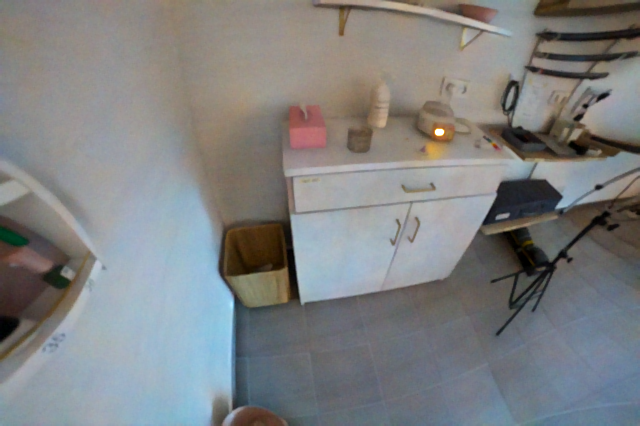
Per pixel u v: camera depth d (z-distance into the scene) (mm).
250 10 650
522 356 950
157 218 588
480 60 844
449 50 815
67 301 213
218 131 928
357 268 1063
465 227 998
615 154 953
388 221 884
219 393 754
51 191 248
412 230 944
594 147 1026
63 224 217
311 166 683
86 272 246
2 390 161
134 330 397
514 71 878
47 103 249
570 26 758
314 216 810
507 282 1316
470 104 992
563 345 961
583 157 943
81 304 220
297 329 1169
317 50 783
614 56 827
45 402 224
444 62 851
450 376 948
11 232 199
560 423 751
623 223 1683
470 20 592
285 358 1057
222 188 1115
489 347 1026
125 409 310
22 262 188
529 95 965
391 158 722
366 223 872
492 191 870
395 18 724
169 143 680
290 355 1069
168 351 512
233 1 616
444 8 694
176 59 687
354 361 1048
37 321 190
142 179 523
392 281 1202
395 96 939
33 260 193
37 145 235
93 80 321
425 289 1329
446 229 980
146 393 368
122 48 390
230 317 1121
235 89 830
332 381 977
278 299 1229
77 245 244
